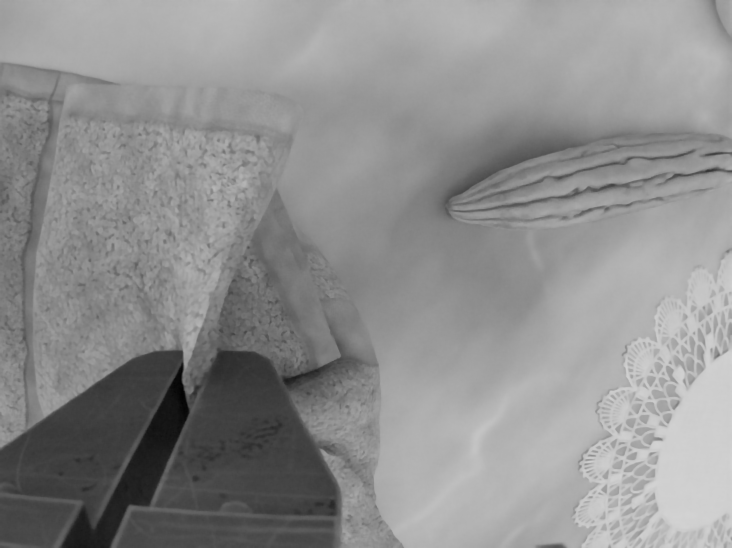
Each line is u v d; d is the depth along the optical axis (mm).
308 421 208
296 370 222
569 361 290
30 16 194
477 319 270
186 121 159
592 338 293
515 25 258
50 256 178
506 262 271
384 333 256
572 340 289
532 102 266
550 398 289
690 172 257
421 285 259
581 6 269
